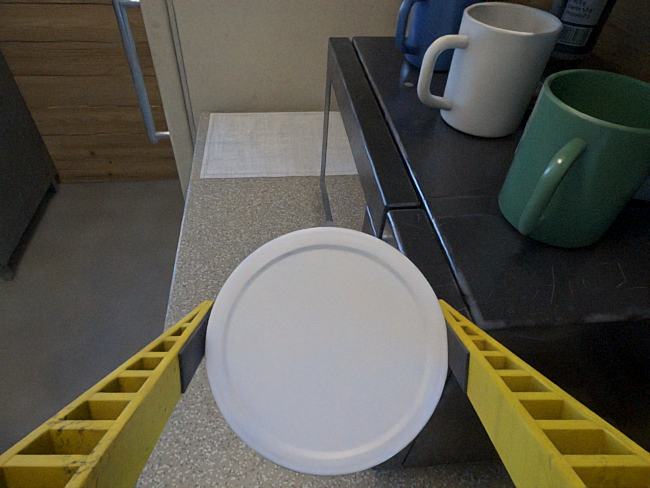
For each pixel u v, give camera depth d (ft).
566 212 0.914
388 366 0.483
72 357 4.919
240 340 0.487
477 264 0.942
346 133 1.570
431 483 1.432
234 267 2.070
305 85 3.195
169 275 5.845
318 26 2.910
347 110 1.530
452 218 1.049
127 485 0.312
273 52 2.999
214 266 2.069
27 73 5.852
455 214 1.061
